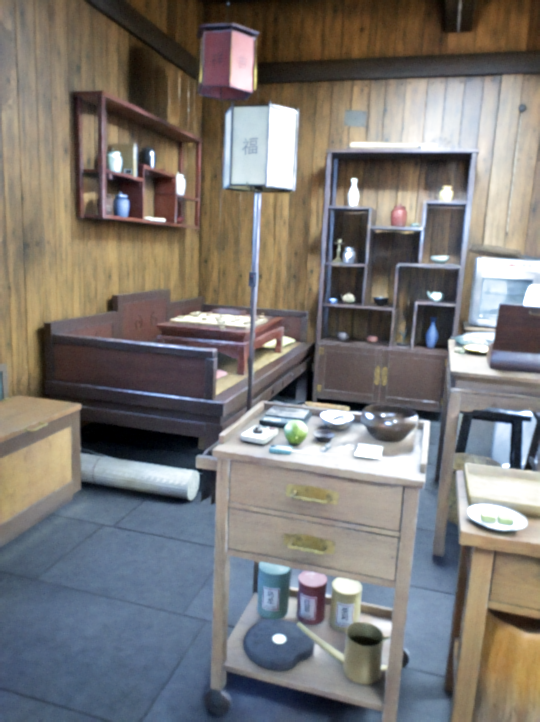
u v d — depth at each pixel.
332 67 4.211
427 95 4.091
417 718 1.491
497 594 1.231
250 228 4.628
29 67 2.698
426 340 4.193
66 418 2.493
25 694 1.512
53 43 2.838
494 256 3.881
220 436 1.355
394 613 1.275
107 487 2.802
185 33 4.170
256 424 1.526
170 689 1.551
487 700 1.348
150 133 3.827
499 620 1.314
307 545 1.309
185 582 2.046
